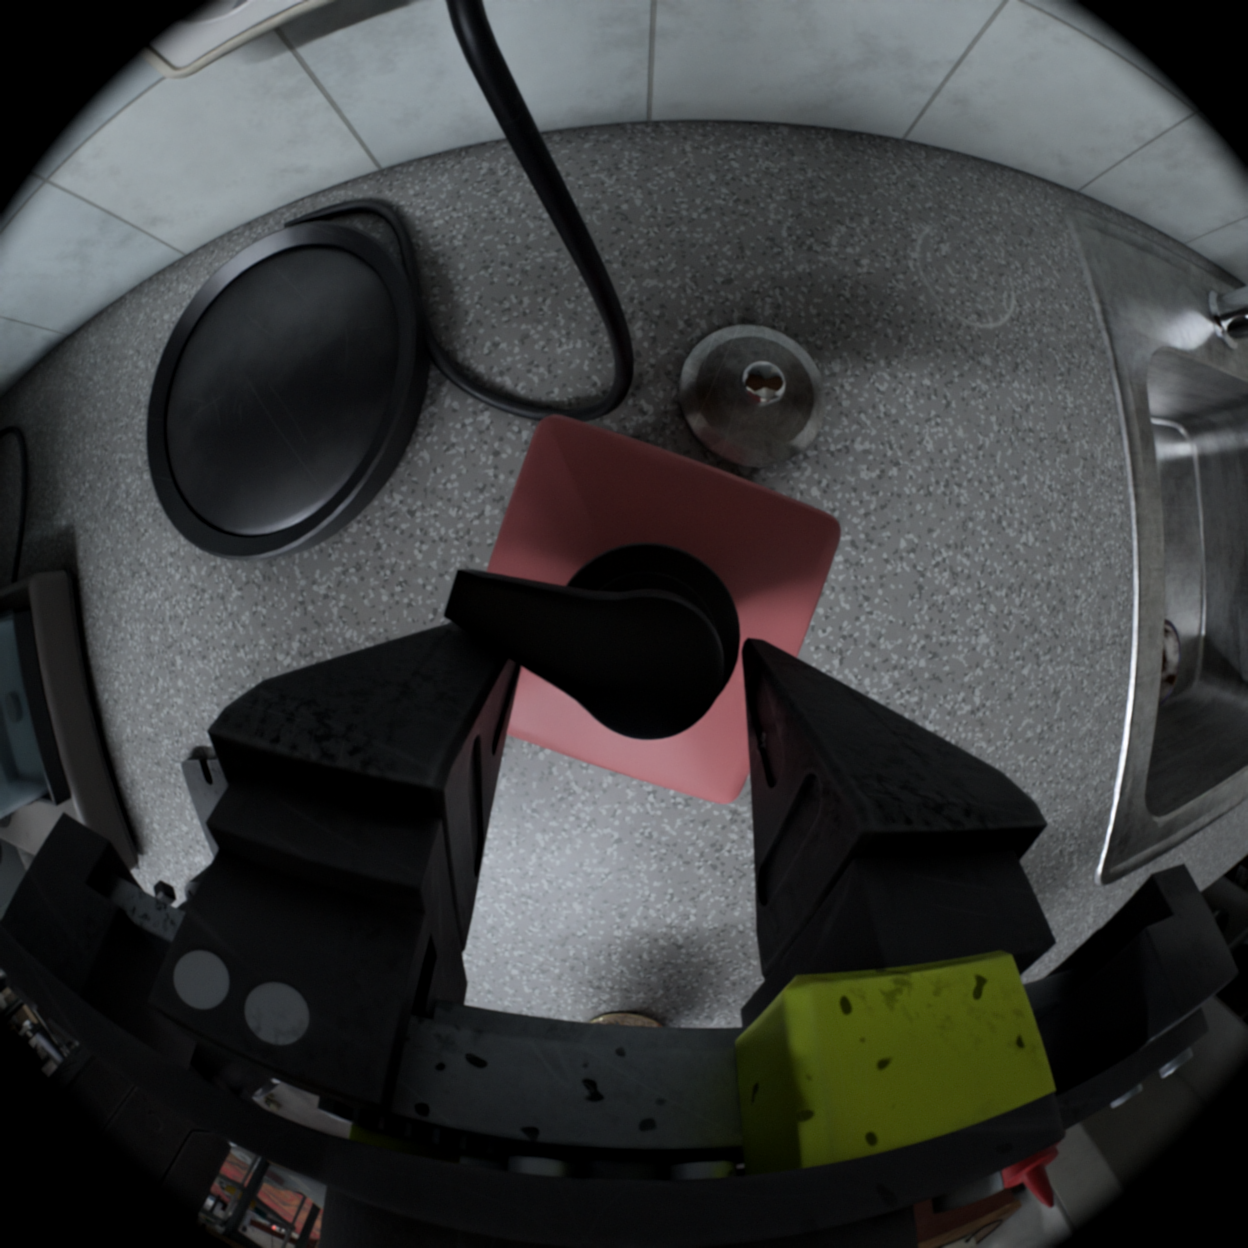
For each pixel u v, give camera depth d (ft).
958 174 0.751
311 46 0.362
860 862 0.168
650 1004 0.954
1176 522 1.392
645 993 0.950
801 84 0.615
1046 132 0.569
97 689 0.868
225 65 0.311
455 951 0.190
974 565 0.851
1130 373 0.793
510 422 0.819
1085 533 0.844
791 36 0.491
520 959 0.937
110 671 0.863
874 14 0.402
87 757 0.803
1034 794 0.908
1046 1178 0.346
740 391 0.752
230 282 0.724
